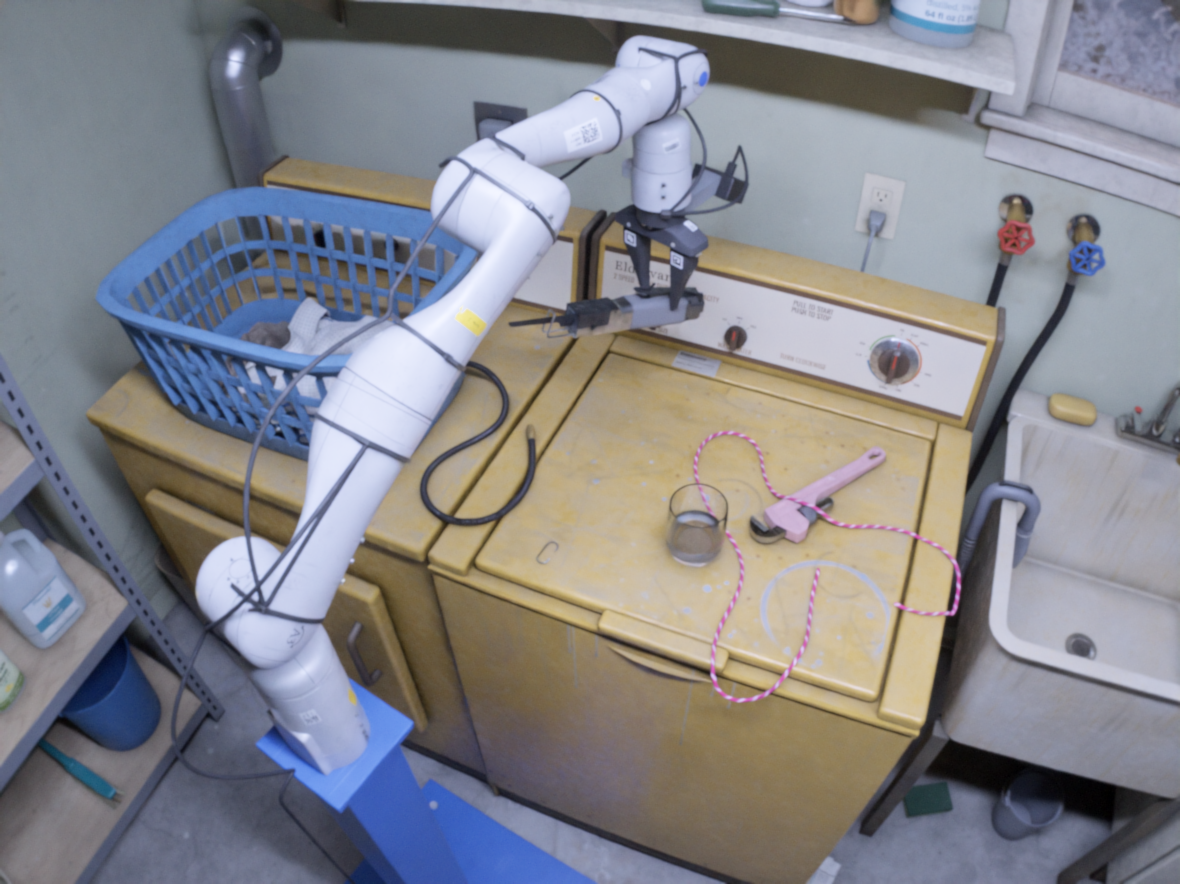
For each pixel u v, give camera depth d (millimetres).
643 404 1347
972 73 930
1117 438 1368
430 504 1191
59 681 1406
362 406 693
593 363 1423
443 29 1464
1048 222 1246
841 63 1227
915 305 1261
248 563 708
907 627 1044
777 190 1428
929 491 1210
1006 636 1097
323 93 1672
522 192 701
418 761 1861
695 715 1140
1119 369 1352
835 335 1317
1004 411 1444
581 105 801
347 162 1779
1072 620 1476
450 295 710
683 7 1068
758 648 1029
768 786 1208
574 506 1199
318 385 1082
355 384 698
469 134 1607
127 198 1655
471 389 1380
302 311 1420
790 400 1360
